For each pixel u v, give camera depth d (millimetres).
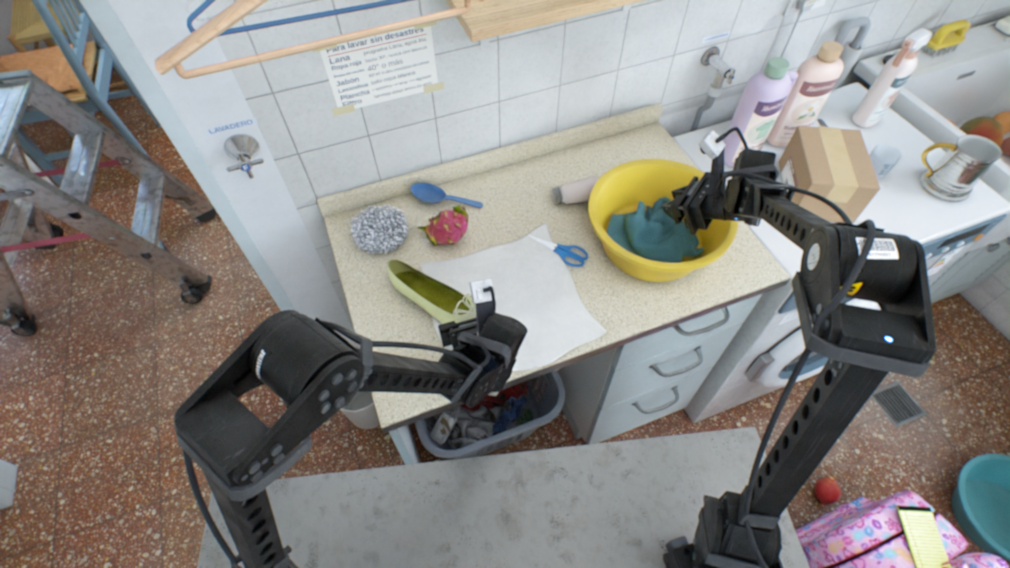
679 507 892
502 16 893
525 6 908
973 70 1629
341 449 1870
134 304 2215
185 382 2020
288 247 1366
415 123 1218
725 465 928
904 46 1289
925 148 1431
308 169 1208
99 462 1861
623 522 880
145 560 1690
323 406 471
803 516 1728
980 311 2129
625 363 1301
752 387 1782
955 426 1883
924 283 501
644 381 1459
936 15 1600
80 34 2247
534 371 1064
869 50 1610
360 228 1222
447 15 770
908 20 1570
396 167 1295
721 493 903
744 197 891
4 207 2524
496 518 887
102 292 2251
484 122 1287
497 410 1855
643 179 1248
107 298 2234
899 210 1314
